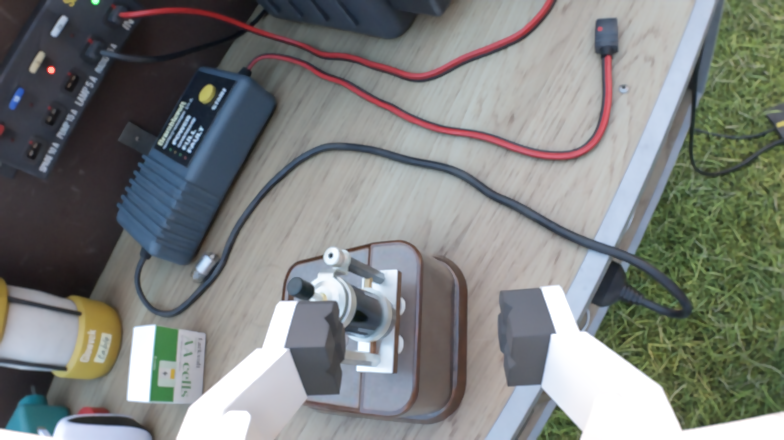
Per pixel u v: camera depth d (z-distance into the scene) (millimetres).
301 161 379
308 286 161
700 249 842
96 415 334
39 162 354
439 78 344
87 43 347
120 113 432
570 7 310
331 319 104
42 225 409
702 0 263
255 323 350
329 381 101
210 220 401
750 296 769
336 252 182
